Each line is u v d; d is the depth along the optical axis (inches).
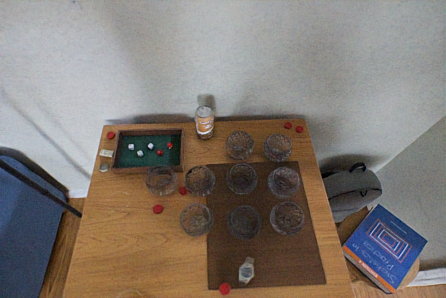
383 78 32.94
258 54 28.89
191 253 27.75
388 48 28.97
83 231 28.94
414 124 42.25
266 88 33.56
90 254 27.66
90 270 26.83
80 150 44.66
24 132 39.55
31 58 28.11
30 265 44.90
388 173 53.91
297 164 33.43
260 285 26.04
